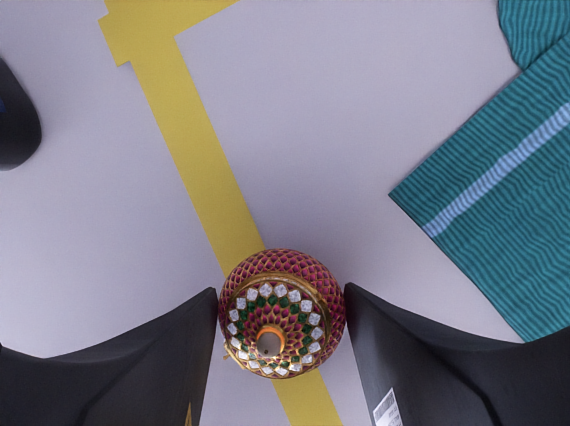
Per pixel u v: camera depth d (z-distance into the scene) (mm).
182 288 172
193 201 165
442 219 146
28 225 181
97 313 181
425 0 141
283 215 160
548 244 141
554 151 136
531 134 137
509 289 145
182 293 172
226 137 160
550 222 140
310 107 153
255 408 173
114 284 177
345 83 149
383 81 147
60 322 185
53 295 184
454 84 143
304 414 169
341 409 166
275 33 151
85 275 179
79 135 171
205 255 168
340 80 149
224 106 158
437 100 144
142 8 159
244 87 156
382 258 155
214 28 155
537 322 145
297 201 158
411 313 92
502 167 140
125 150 168
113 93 166
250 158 159
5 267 187
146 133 166
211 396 176
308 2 148
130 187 170
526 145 138
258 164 159
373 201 153
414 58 144
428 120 146
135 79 164
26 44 170
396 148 149
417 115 146
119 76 165
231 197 162
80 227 177
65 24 166
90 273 179
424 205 147
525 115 136
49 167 176
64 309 184
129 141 167
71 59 167
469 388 54
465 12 139
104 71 165
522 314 145
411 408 77
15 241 184
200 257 168
